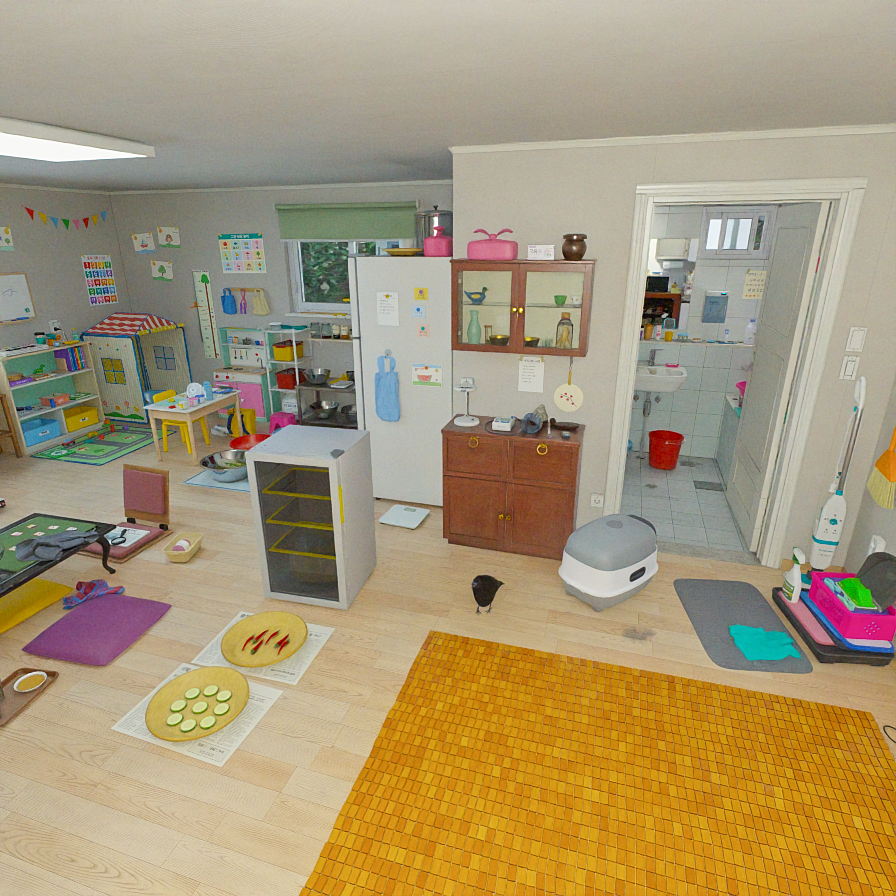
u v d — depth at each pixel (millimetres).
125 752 2193
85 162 3716
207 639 2806
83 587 3145
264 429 5853
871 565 2737
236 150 3237
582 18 1290
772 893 1706
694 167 2842
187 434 5138
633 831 1886
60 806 1986
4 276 5138
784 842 1849
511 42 1448
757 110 2266
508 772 2101
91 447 5364
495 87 1889
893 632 2553
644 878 1748
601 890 1718
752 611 2968
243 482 4587
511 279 3091
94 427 5858
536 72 1717
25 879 1761
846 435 2925
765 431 3428
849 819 1920
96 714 2368
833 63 1644
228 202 5707
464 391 3270
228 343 6150
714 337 4794
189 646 2758
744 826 1902
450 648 2727
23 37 1391
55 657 2666
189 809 1973
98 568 3413
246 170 4220
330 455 2762
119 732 2282
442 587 3209
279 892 1722
